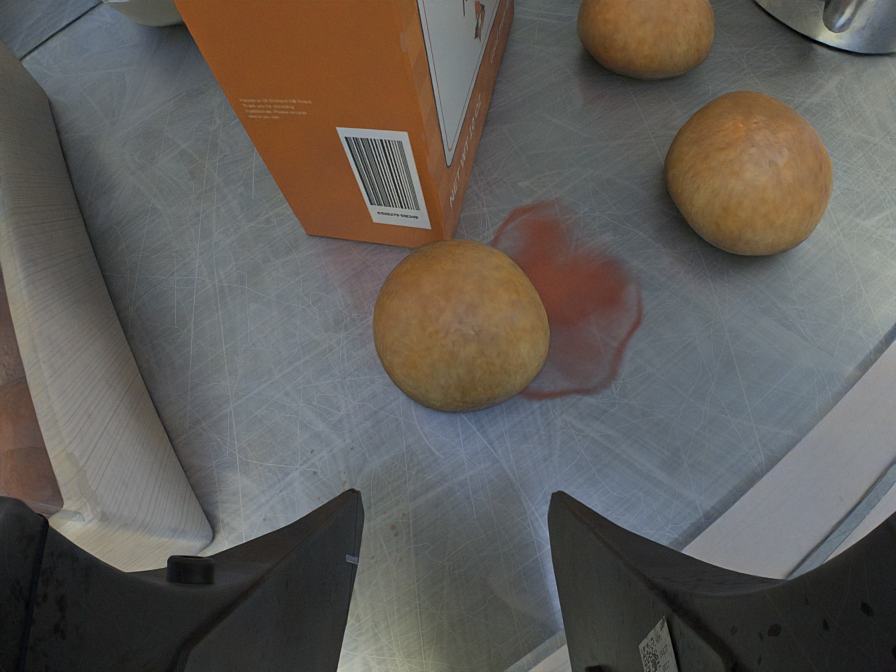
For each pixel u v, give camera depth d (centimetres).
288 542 9.0
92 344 20.6
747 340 21.6
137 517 16.2
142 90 32.3
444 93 19.2
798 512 24.3
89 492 14.6
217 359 24.0
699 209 21.6
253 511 21.2
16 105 26.3
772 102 20.4
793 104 26.1
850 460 24.8
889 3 23.4
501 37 27.9
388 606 19.3
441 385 19.2
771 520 24.4
